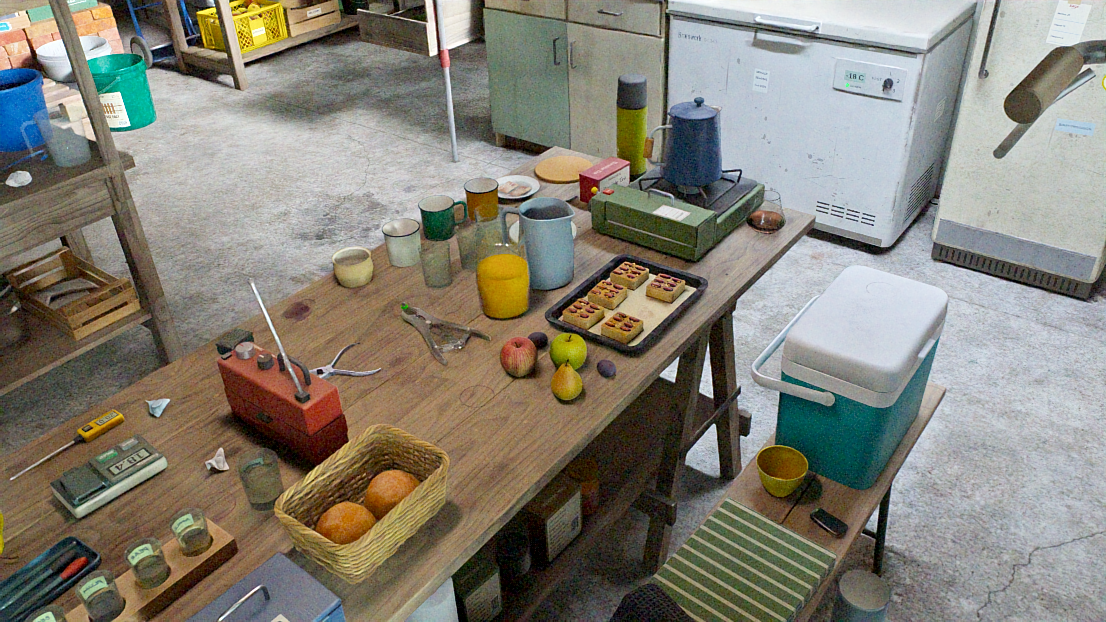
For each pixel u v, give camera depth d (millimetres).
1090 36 2713
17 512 1408
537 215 1913
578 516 1940
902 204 3334
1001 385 2767
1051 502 2359
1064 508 2340
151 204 4050
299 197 4054
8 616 1238
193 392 1647
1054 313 3078
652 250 2019
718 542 1662
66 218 2541
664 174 2073
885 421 1700
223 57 5338
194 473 1467
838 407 1726
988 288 3223
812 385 1739
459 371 1670
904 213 3400
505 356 1624
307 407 1400
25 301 2897
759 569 1606
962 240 3253
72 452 1521
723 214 2014
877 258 3425
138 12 6854
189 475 1463
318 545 1232
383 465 1439
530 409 1571
